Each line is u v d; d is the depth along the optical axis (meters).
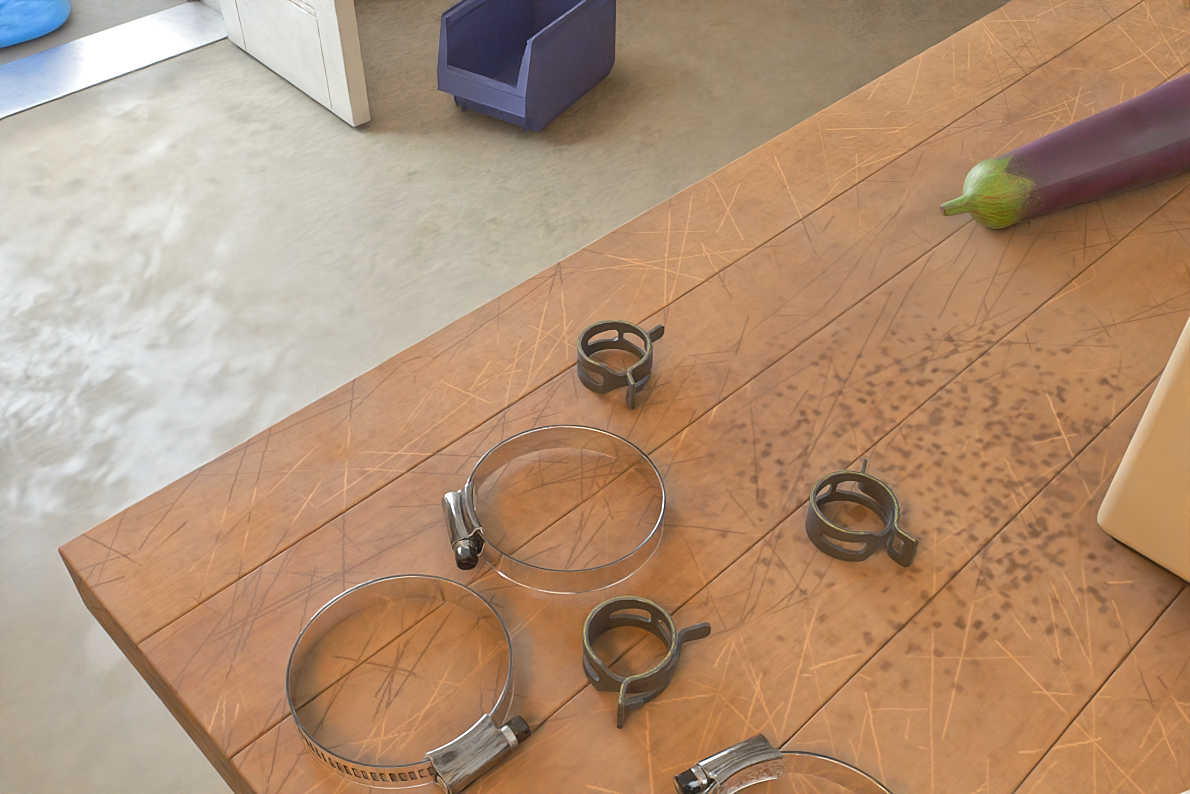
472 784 0.350
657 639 0.387
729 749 0.345
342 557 0.412
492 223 2.016
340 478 0.439
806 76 2.393
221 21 2.547
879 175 0.590
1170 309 0.513
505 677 0.376
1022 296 0.519
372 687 0.374
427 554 0.413
